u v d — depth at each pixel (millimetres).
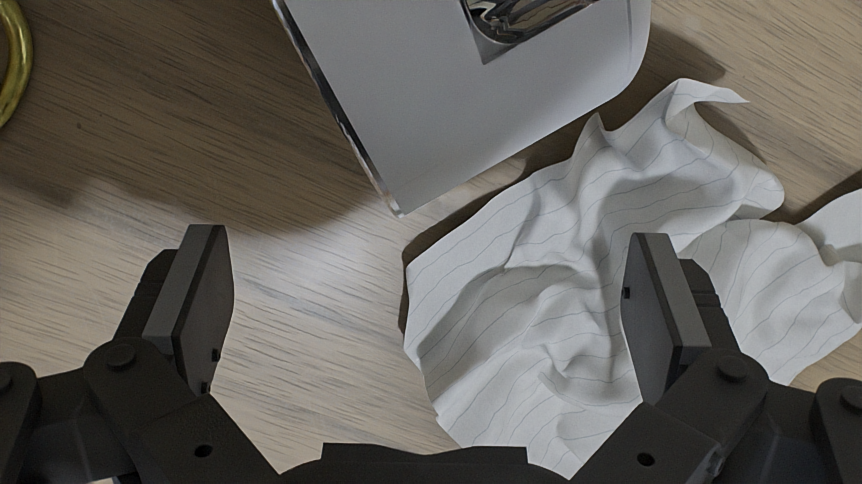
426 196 136
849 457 126
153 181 205
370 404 237
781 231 221
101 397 134
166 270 170
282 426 235
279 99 204
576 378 223
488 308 218
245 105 203
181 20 194
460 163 129
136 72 196
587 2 111
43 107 195
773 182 217
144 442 120
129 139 201
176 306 154
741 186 202
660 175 219
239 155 207
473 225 219
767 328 229
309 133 208
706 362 143
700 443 121
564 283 224
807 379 262
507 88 118
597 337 225
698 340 149
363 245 221
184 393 135
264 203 212
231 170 208
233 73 200
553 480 124
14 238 204
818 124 232
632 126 209
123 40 193
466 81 113
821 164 236
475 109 118
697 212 207
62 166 200
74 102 196
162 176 205
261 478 115
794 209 240
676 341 148
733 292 215
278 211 214
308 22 101
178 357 150
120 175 204
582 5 111
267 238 215
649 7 120
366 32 104
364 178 215
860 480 123
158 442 120
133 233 209
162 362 141
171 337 148
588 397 221
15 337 213
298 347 227
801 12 220
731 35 219
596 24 115
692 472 117
